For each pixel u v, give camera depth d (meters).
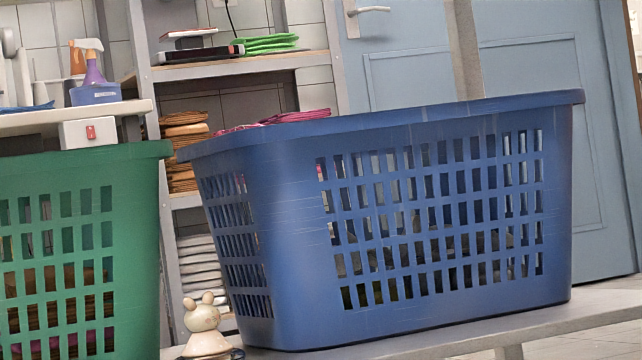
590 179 4.609
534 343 3.290
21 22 4.046
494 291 1.971
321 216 1.859
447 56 4.431
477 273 1.959
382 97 4.332
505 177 2.250
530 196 1.989
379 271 1.897
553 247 2.008
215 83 4.239
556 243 2.011
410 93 4.371
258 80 4.294
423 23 4.407
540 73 4.562
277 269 1.873
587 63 4.637
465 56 2.471
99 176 1.751
